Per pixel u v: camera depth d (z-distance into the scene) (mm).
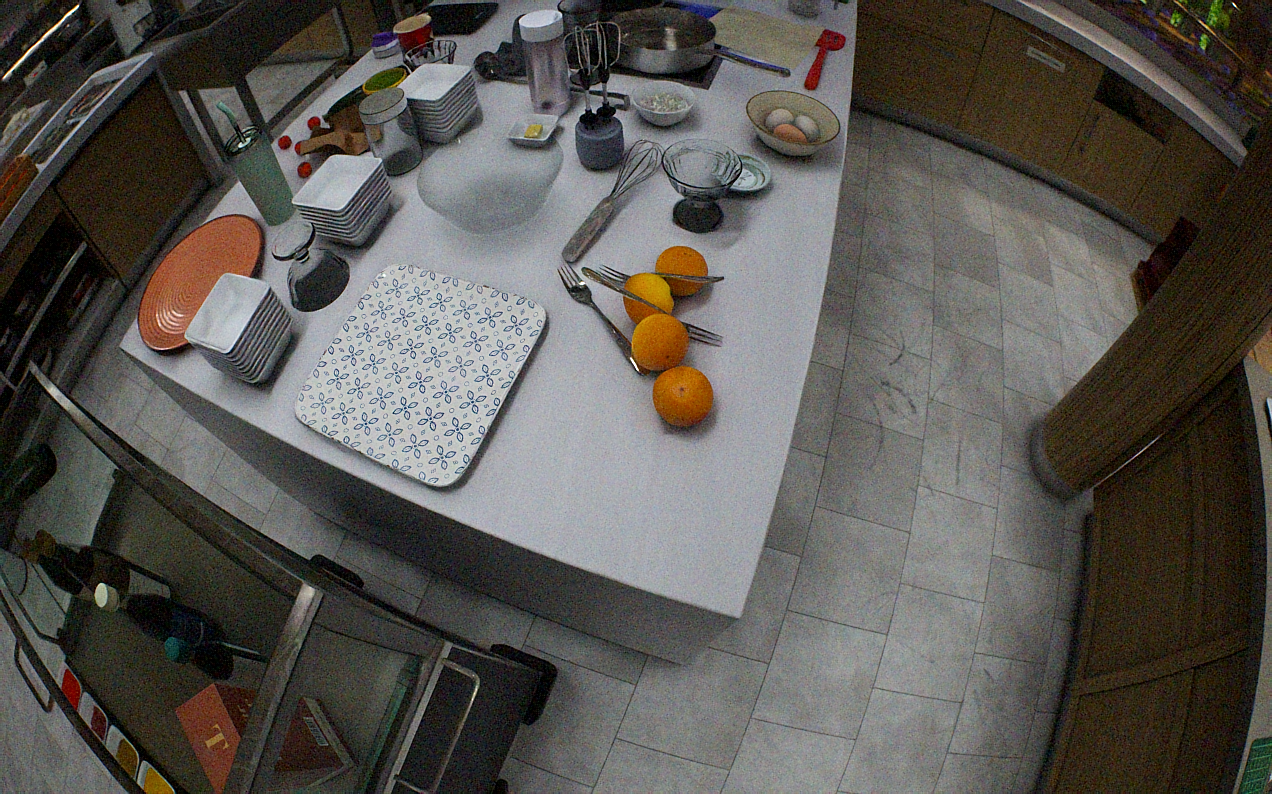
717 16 1186
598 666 1394
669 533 630
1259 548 523
